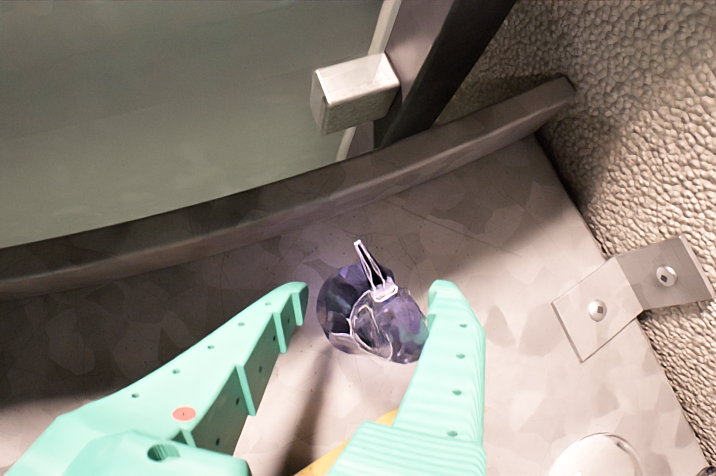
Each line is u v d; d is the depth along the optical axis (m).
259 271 0.145
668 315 0.130
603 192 0.164
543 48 0.188
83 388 0.105
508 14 0.208
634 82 0.142
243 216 0.122
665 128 0.130
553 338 0.136
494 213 0.170
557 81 0.169
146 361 0.116
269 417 0.111
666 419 0.110
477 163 0.184
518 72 0.209
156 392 0.057
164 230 0.115
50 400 0.099
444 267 0.153
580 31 0.164
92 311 0.123
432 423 0.050
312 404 0.116
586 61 0.164
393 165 0.139
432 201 0.171
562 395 0.121
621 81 0.148
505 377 0.126
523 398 0.121
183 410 0.053
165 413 0.051
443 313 0.082
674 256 0.126
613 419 0.113
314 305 0.139
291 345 0.129
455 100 0.276
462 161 0.170
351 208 0.159
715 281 0.110
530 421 0.115
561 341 0.135
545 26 0.184
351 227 0.160
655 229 0.137
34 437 0.088
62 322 0.118
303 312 0.098
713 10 0.107
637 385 0.121
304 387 0.120
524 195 0.176
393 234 0.160
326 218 0.157
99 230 0.111
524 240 0.163
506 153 0.189
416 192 0.173
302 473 0.091
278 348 0.086
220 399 0.059
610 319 0.138
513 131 0.164
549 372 0.127
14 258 0.099
